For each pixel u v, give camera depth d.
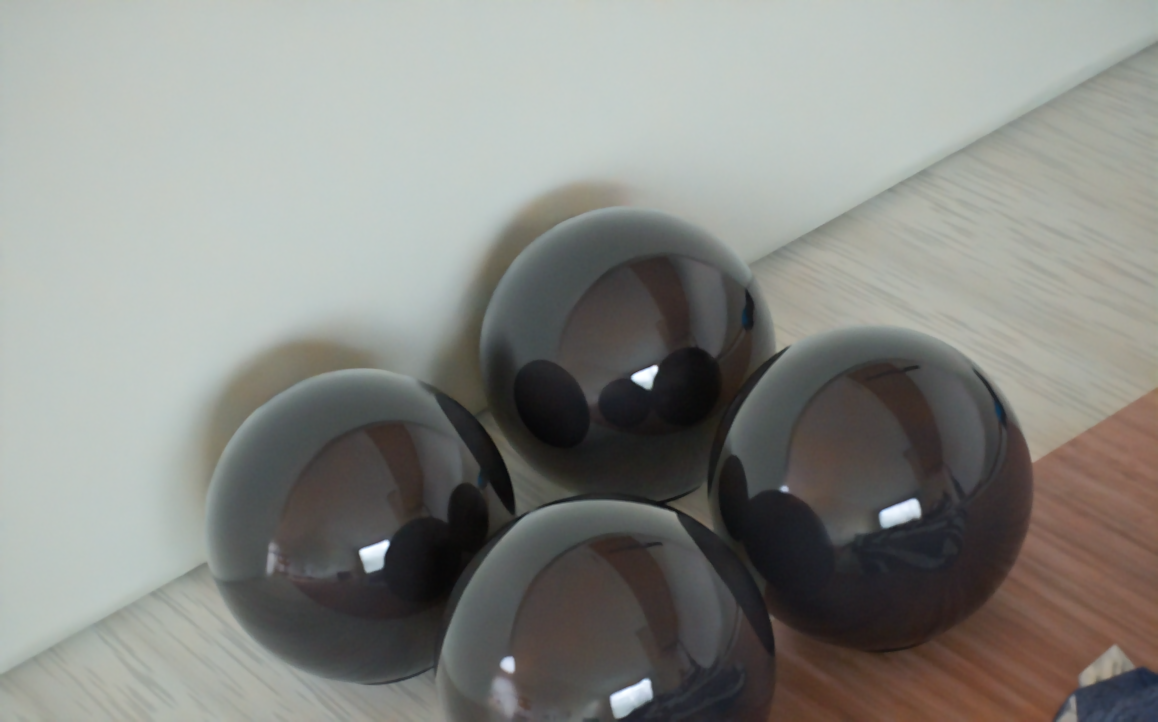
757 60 0.418
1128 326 0.412
